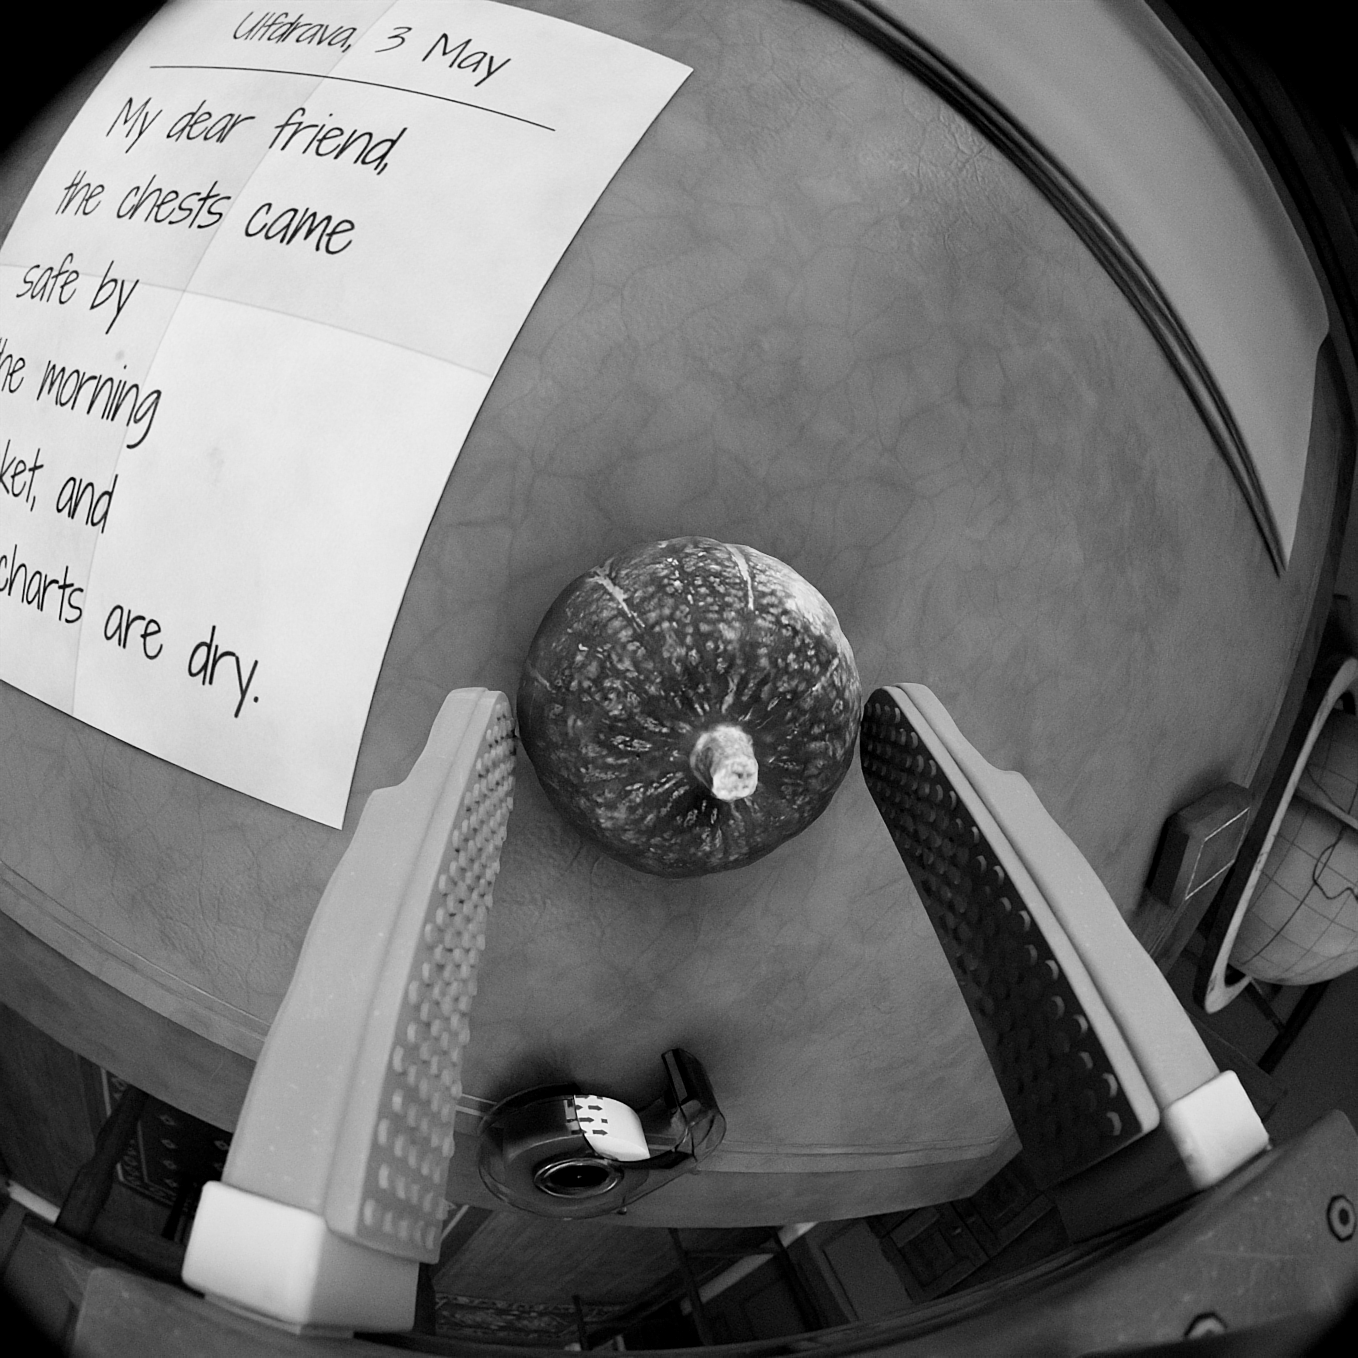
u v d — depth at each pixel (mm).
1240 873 396
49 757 101
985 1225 901
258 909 133
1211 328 156
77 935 114
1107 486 168
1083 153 117
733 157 107
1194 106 114
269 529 108
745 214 114
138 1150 1031
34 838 103
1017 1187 906
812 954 187
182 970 129
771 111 103
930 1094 248
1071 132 113
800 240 119
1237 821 231
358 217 89
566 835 151
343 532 114
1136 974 52
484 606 129
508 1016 164
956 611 164
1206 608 206
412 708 131
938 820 88
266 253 85
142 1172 1056
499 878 150
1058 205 129
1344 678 380
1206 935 515
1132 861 240
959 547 158
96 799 109
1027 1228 838
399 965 55
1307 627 263
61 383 74
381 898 61
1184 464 178
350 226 90
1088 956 55
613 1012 173
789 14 89
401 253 96
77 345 73
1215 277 151
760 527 141
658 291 116
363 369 104
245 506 104
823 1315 1499
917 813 96
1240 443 180
